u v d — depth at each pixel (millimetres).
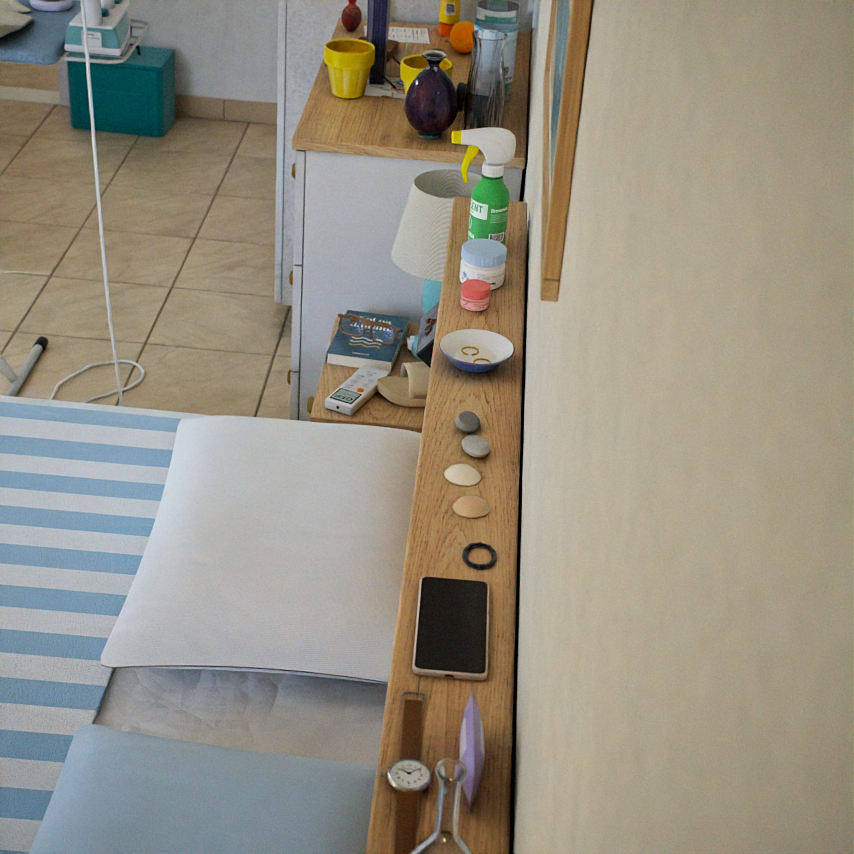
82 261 4497
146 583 2212
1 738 2067
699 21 592
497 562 1715
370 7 3333
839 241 327
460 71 3454
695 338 522
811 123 367
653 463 605
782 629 348
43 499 2539
